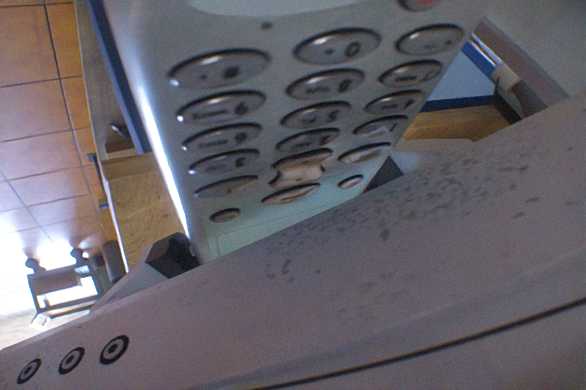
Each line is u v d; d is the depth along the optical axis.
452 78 0.813
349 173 0.089
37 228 2.189
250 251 0.080
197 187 0.069
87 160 1.730
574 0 0.463
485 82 0.746
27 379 0.081
